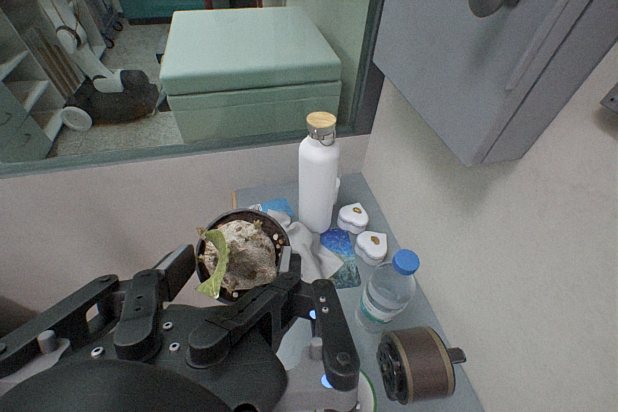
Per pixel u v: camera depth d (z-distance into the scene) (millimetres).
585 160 241
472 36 252
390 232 621
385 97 562
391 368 356
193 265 194
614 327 240
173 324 115
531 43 195
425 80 325
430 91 319
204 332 99
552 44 198
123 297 144
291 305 146
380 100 585
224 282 191
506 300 347
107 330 140
